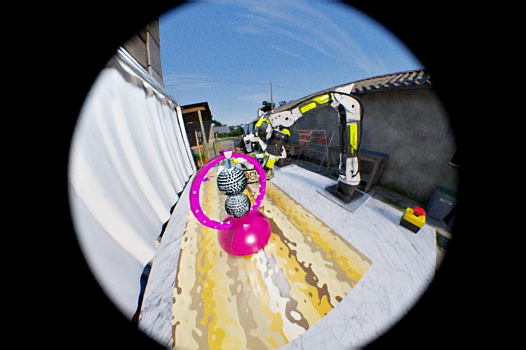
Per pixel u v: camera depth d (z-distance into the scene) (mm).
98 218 115
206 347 80
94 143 123
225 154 205
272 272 213
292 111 324
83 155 91
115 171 182
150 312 105
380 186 1870
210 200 505
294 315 131
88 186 102
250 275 209
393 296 106
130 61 157
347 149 348
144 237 221
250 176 453
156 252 241
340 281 171
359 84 2188
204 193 577
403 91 1010
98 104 115
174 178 570
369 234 260
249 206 270
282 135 360
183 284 177
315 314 126
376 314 94
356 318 101
